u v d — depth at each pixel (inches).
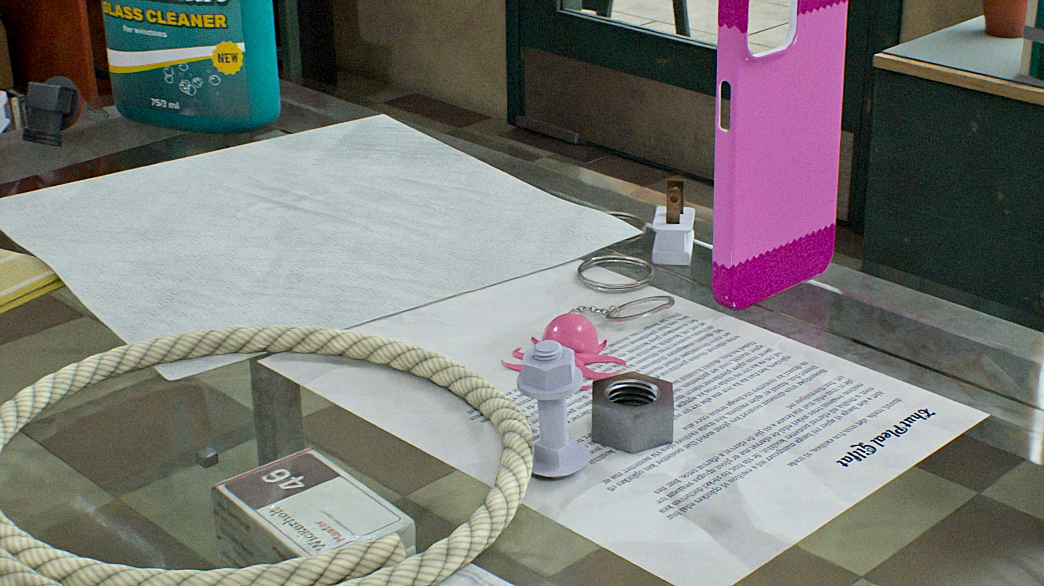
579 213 30.78
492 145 148.54
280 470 37.50
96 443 98.24
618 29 140.00
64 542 88.20
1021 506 90.35
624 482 21.95
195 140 150.95
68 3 133.04
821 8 26.13
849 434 23.09
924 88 96.38
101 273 28.54
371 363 25.36
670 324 26.54
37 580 19.20
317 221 30.89
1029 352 26.16
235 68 35.02
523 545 87.34
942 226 98.45
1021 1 98.95
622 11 193.64
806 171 27.13
